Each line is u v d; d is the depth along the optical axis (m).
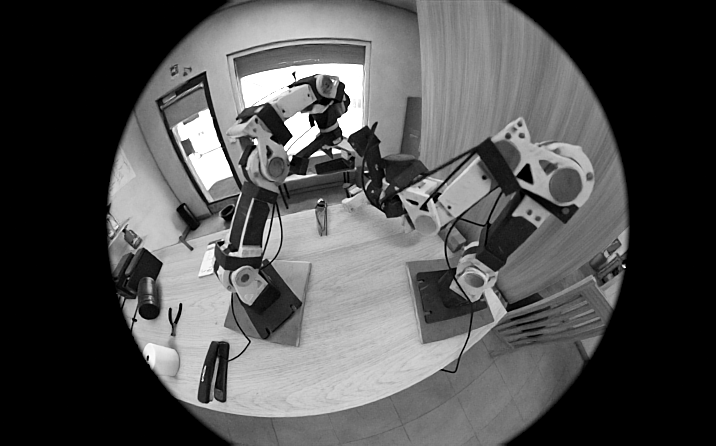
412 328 0.268
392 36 1.010
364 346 0.241
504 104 0.161
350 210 0.331
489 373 0.590
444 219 0.209
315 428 0.376
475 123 0.247
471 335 0.240
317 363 0.207
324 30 0.810
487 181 0.135
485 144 0.110
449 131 0.335
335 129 0.317
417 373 0.196
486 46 0.111
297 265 0.357
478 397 0.470
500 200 0.264
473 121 0.249
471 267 0.207
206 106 0.860
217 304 0.248
